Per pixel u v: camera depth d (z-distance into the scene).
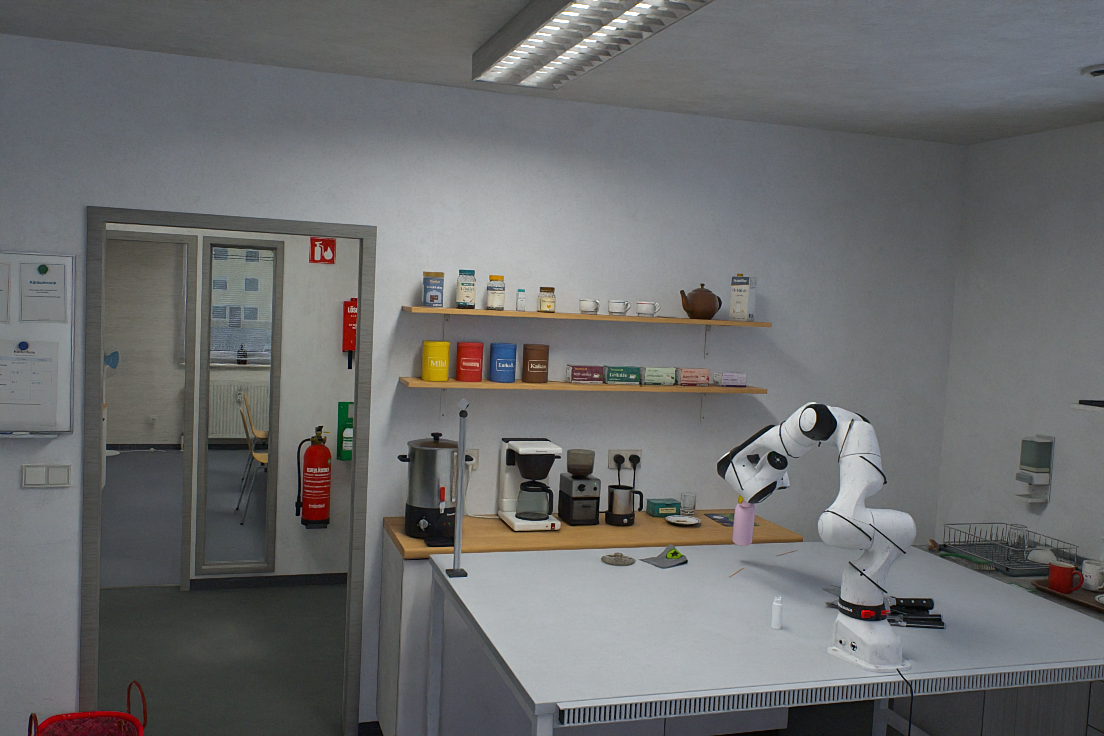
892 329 4.636
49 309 3.520
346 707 3.978
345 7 2.861
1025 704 3.503
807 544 3.875
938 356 4.729
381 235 3.869
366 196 3.839
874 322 4.602
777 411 4.484
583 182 4.106
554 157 4.058
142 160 3.584
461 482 3.196
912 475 4.742
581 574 3.299
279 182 3.736
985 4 2.546
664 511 4.210
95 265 3.556
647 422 4.290
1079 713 3.286
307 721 4.149
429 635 3.465
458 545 3.212
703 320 4.087
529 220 4.049
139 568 6.178
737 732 4.004
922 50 3.019
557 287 4.111
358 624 3.963
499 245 4.019
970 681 2.581
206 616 5.367
